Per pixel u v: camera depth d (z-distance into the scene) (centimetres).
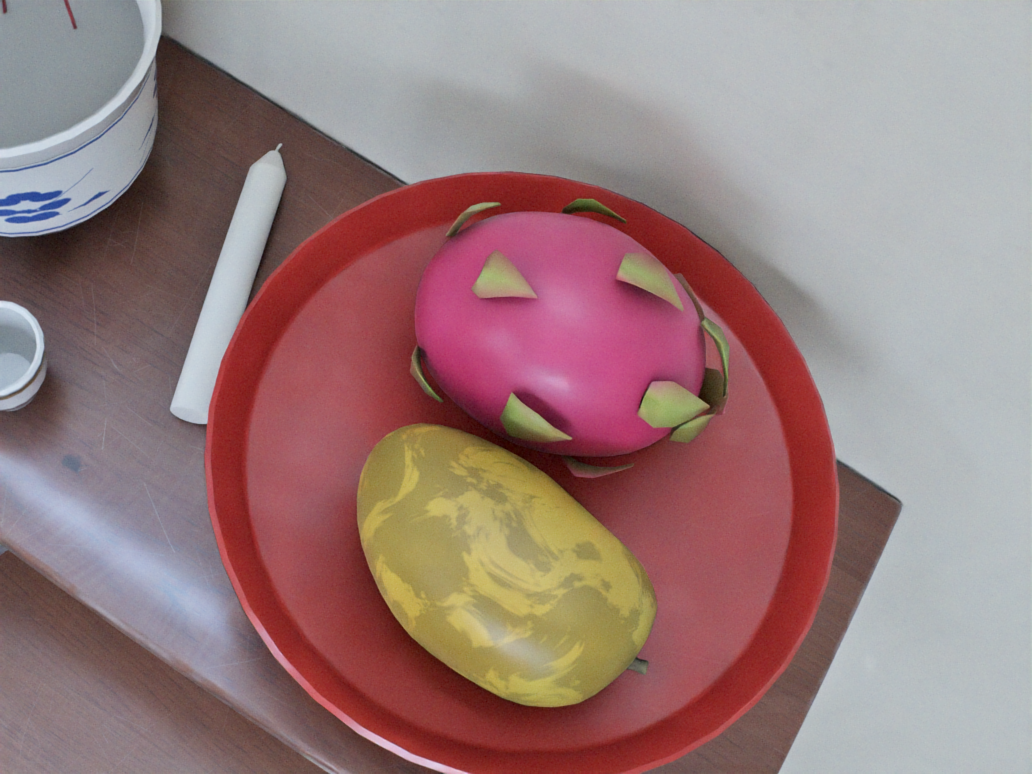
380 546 37.3
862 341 48.9
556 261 38.2
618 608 36.3
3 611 93.5
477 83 49.2
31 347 49.8
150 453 50.7
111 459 50.3
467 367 39.1
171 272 54.2
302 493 42.0
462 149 53.8
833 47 37.3
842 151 40.9
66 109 46.1
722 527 44.8
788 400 46.0
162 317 53.3
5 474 49.0
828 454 44.4
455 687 40.3
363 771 47.3
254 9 53.4
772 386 46.6
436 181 45.7
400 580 36.8
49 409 50.6
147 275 53.9
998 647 63.7
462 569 35.7
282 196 56.9
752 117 42.1
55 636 93.6
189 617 48.3
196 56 59.3
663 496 45.0
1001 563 56.6
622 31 42.1
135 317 53.0
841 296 47.4
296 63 55.3
